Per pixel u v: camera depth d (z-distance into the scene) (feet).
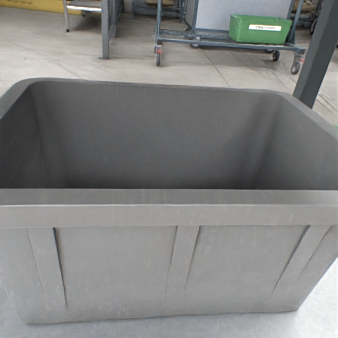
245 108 1.990
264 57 10.332
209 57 9.712
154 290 1.325
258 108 2.001
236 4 9.888
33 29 10.686
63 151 1.987
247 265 1.285
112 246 1.129
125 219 0.946
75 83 1.795
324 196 1.045
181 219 0.972
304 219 1.030
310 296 1.647
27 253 1.102
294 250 1.245
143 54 9.283
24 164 1.559
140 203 0.927
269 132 2.030
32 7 14.207
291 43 8.943
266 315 1.530
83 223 0.936
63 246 1.100
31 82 1.727
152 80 7.218
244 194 1.013
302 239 1.193
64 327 1.394
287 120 1.846
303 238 1.189
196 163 2.143
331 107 6.626
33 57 7.848
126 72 7.565
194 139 2.053
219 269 1.283
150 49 9.934
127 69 7.791
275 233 1.179
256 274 1.330
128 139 1.998
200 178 2.207
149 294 1.339
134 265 1.209
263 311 1.522
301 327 1.498
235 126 2.043
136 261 1.195
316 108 6.505
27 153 1.609
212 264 1.257
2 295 1.499
